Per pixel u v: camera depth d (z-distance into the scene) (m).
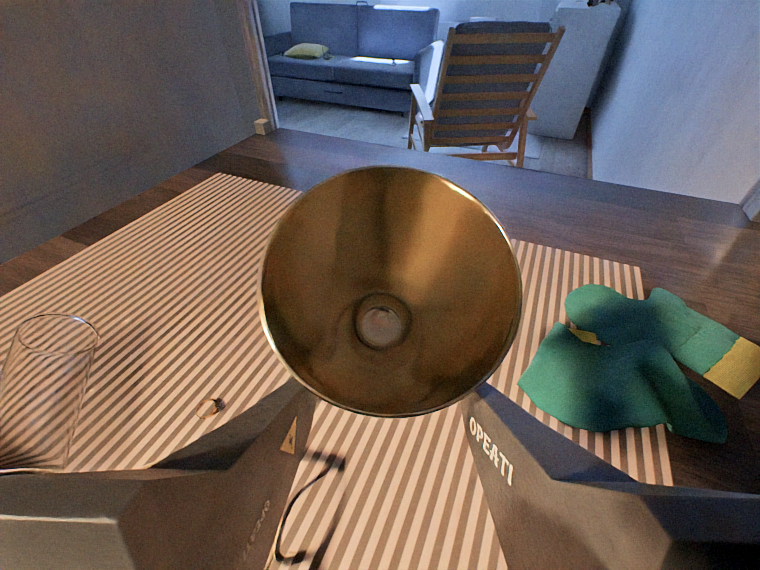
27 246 0.624
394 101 3.611
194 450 0.074
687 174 1.115
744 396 0.339
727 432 0.313
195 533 0.060
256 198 0.617
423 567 0.242
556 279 0.460
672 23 1.750
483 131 2.275
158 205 0.604
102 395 0.338
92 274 0.468
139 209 0.595
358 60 3.810
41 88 0.583
